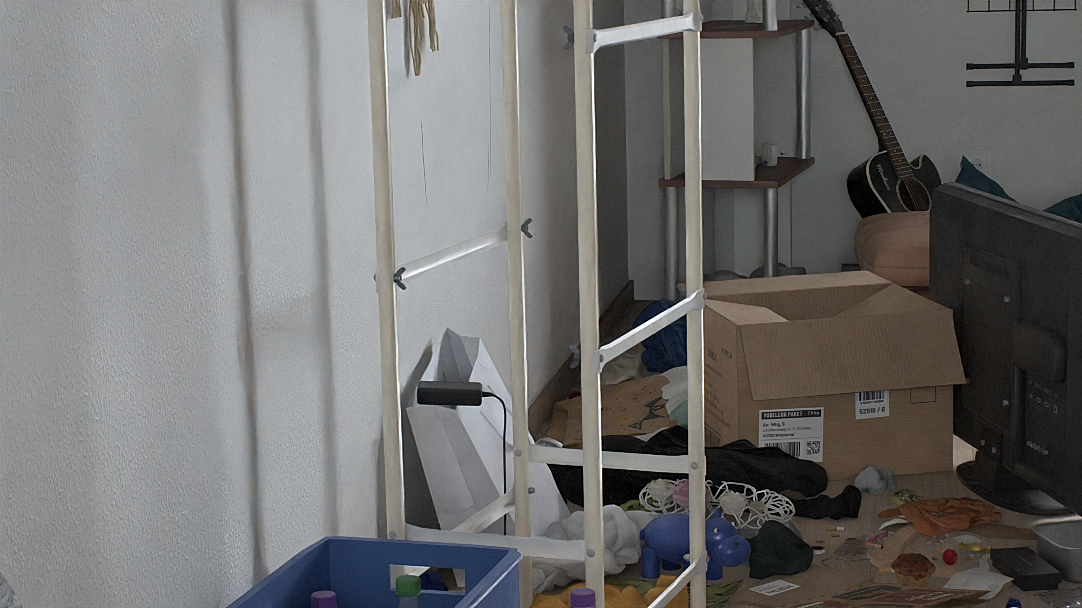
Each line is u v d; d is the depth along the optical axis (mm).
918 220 5139
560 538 3604
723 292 4495
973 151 6045
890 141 5830
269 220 2813
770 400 4188
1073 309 3725
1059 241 3789
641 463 3335
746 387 4173
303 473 2978
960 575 3581
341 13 3154
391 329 2897
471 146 4075
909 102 6057
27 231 2050
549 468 4085
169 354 2442
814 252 6181
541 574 3519
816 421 4215
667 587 3250
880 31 6035
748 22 5818
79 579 2184
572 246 5270
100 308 2235
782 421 4201
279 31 2850
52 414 2113
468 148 4048
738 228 6086
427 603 2721
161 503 2420
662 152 6206
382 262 2881
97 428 2229
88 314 2203
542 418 4777
